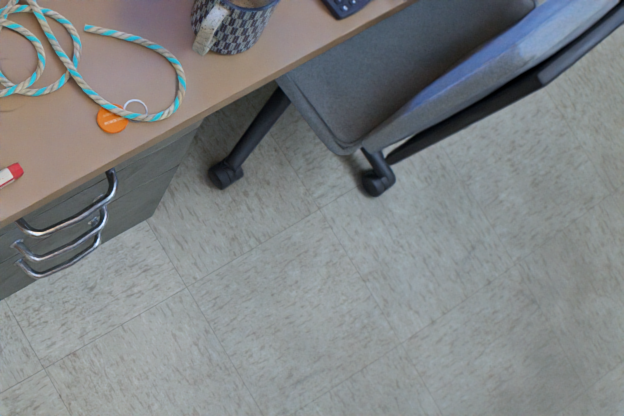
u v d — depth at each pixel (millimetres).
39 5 977
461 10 1273
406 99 1255
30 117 948
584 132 1725
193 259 1666
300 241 1673
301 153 1712
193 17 946
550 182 1700
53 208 1124
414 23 1268
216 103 952
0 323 1640
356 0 966
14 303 1648
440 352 1625
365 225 1680
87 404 1607
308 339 1632
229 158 1628
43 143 942
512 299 1647
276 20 974
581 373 1612
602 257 1665
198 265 1664
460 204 1690
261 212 1686
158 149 1136
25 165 936
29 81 942
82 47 966
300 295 1651
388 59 1260
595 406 1597
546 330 1632
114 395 1611
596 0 815
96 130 945
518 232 1677
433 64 1259
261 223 1681
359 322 1639
